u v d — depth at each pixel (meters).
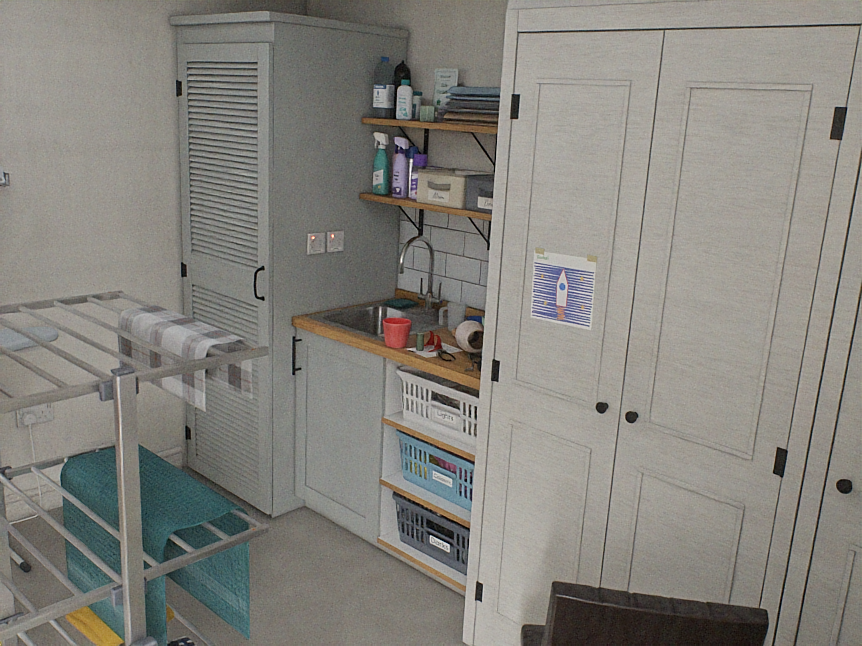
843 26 1.762
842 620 1.957
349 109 3.463
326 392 3.437
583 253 2.294
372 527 3.352
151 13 3.484
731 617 1.472
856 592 1.925
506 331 2.525
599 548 2.410
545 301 2.407
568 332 2.369
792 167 1.877
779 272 1.929
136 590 1.523
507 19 2.343
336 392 3.392
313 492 3.596
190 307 3.798
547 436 2.474
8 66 3.127
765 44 1.877
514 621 2.689
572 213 2.298
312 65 3.279
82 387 1.404
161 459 2.051
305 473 3.623
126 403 1.427
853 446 1.879
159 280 3.774
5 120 3.159
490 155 3.406
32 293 3.371
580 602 1.506
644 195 2.140
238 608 1.954
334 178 3.483
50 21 3.201
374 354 3.182
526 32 2.337
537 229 2.388
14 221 3.260
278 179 3.277
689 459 2.167
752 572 2.094
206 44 3.392
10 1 3.085
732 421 2.069
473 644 2.842
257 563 3.278
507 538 2.654
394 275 3.869
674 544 2.237
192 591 2.099
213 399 3.789
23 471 1.985
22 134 3.214
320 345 3.404
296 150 3.310
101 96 3.405
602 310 2.275
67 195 3.390
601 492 2.375
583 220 2.277
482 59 3.359
